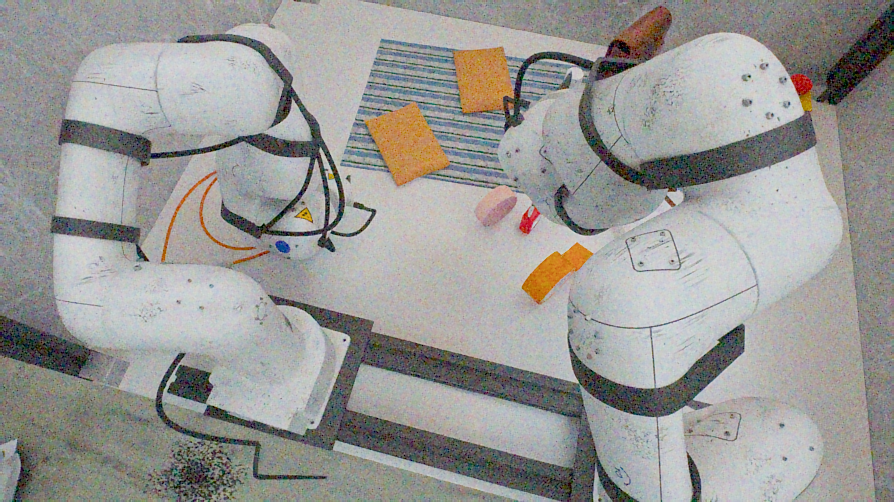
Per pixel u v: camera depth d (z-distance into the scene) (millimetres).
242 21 905
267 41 460
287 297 748
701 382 271
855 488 645
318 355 590
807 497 640
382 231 797
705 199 283
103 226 415
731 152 260
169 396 684
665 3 867
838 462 658
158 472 1472
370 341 680
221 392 570
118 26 642
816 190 267
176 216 804
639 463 294
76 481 1458
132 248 452
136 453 1494
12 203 557
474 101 881
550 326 734
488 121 888
